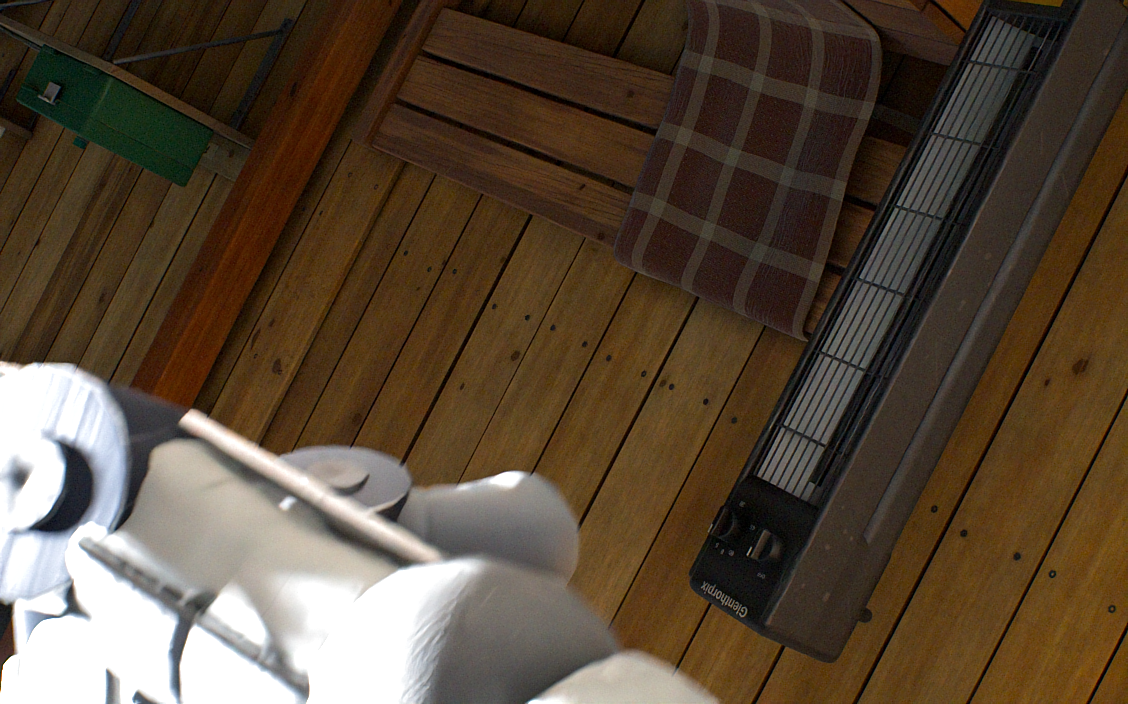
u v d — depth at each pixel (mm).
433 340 2990
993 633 2128
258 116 3591
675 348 2626
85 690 136
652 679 110
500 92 2997
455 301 2988
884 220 1948
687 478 2531
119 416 124
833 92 2412
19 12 4522
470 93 3050
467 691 107
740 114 2548
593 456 2659
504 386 2839
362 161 3270
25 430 127
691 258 2552
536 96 2931
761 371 2504
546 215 2813
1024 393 2214
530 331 2844
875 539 1878
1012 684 2087
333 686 111
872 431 1840
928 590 2207
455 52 3118
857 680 2228
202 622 117
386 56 3368
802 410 1958
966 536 2198
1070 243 2243
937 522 2231
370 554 123
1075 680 2036
